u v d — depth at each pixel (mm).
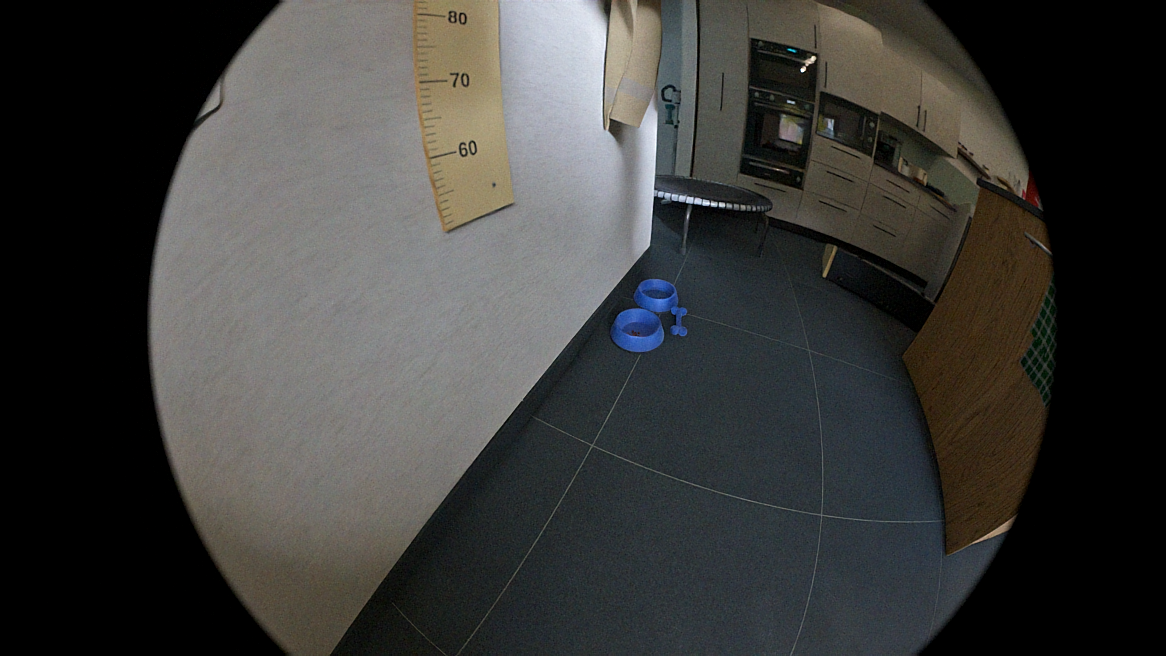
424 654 147
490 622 251
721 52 1196
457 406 404
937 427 371
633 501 470
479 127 270
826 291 1119
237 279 71
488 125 281
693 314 960
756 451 532
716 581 318
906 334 818
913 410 495
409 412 309
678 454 550
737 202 1248
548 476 515
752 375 720
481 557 359
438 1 106
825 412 584
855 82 780
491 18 178
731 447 550
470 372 420
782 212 1800
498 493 475
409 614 213
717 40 1134
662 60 1776
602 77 477
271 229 97
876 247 1448
